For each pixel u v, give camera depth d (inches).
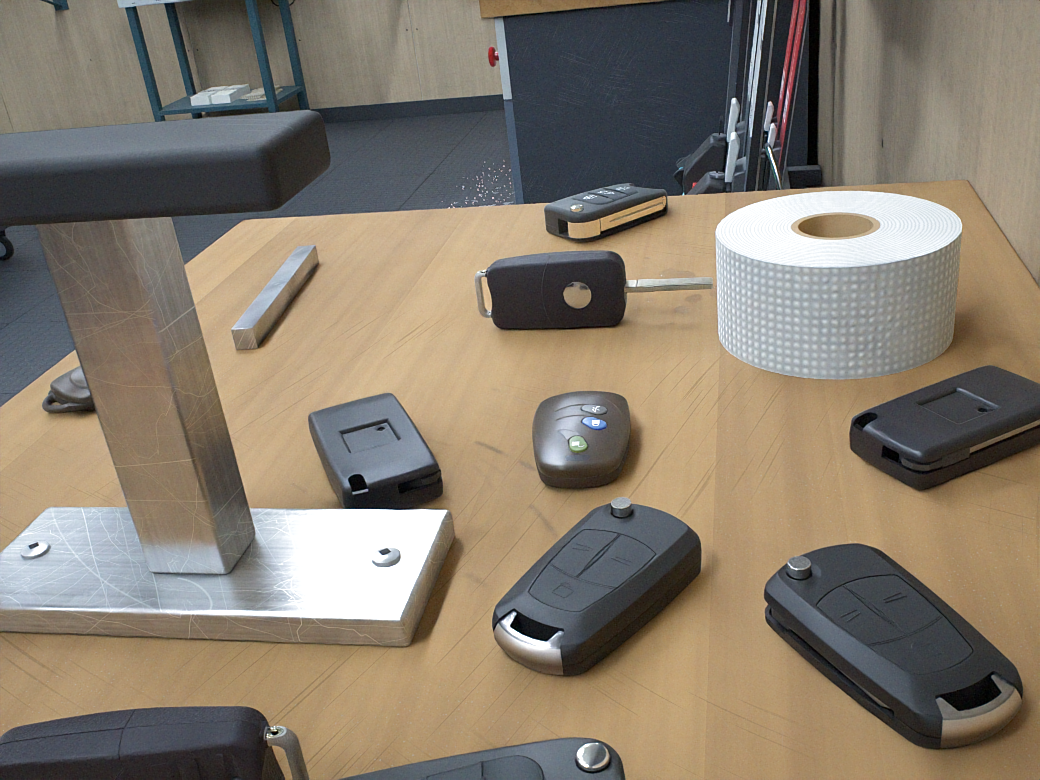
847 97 56.29
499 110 213.99
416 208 157.12
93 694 12.50
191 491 12.98
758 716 10.99
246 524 13.99
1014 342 17.96
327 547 13.88
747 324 18.06
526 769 9.63
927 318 17.27
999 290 19.96
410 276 24.42
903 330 17.14
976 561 12.85
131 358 12.22
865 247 17.25
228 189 10.57
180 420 12.52
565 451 15.39
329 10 211.28
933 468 14.13
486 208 28.63
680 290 21.77
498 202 155.05
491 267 20.38
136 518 13.36
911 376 17.29
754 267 17.43
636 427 16.80
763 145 66.52
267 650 12.87
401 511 14.47
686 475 15.36
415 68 213.50
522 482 15.70
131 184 10.74
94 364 12.36
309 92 219.91
